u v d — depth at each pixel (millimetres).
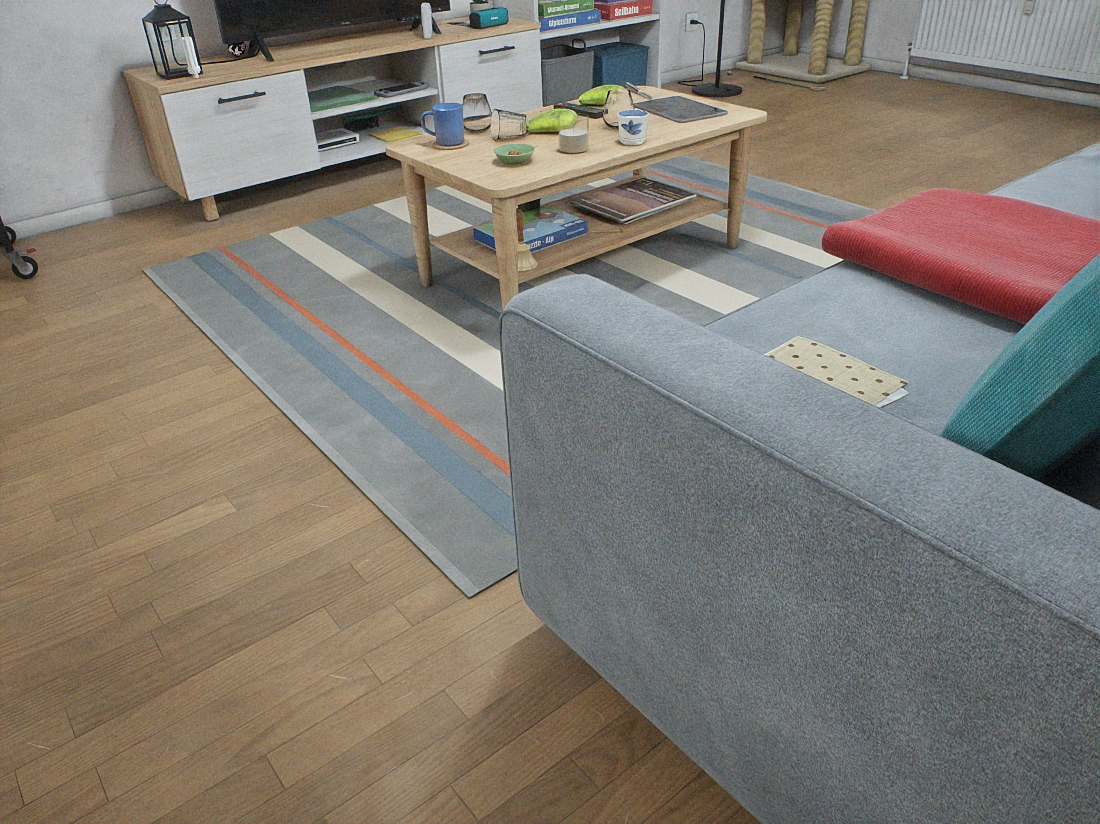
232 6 2911
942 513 658
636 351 893
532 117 2462
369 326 2280
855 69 4704
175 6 2994
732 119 2368
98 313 2426
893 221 1519
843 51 4921
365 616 1399
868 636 721
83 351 2231
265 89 2914
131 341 2269
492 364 2081
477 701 1248
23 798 1134
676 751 1165
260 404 1973
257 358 2152
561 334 953
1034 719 616
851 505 698
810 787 872
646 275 2494
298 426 1879
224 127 2880
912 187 3088
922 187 3085
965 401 862
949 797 718
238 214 3098
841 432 753
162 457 1805
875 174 3226
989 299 1272
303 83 2990
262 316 2356
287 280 2560
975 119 3851
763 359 869
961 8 4191
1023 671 607
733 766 980
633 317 957
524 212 2455
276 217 3054
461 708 1238
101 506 1670
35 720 1242
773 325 1293
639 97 2627
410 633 1364
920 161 3346
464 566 1484
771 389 818
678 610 950
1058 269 1325
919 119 3877
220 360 2160
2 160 2851
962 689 661
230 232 2943
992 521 646
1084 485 943
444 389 1990
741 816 1081
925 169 3260
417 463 1746
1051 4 3869
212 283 2563
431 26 3243
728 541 825
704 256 2599
